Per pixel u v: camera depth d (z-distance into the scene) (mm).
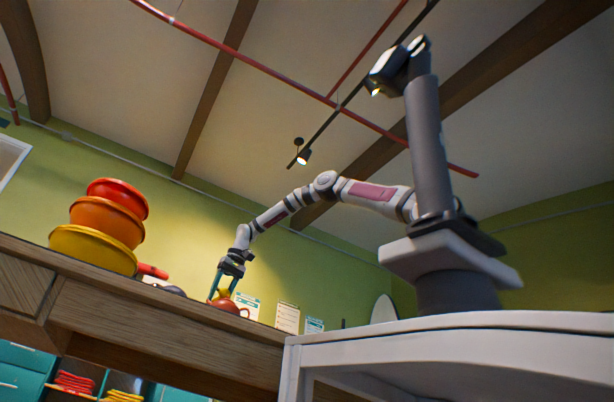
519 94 2429
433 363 362
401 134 2542
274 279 3617
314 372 531
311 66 2433
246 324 668
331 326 3621
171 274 3219
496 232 3243
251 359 683
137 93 3010
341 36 2223
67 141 3432
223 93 2813
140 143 3573
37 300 572
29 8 2600
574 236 2894
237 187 3833
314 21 2183
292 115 2844
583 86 2426
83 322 600
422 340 376
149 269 2987
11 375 2050
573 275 2802
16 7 2479
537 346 313
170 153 3601
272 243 3817
